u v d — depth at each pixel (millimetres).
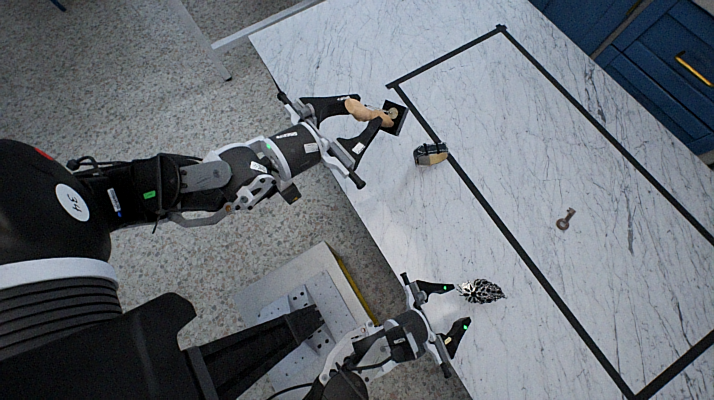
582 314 562
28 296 148
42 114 1590
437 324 559
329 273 847
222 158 296
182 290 1289
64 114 1588
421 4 822
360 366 381
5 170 162
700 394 518
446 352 463
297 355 772
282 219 1385
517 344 547
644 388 521
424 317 462
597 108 707
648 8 743
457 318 562
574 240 607
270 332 446
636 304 566
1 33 1779
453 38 781
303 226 1373
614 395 519
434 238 612
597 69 743
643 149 671
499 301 571
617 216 622
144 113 1583
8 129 1563
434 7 818
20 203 160
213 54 1460
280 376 766
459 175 656
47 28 1787
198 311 1260
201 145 1517
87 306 164
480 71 746
